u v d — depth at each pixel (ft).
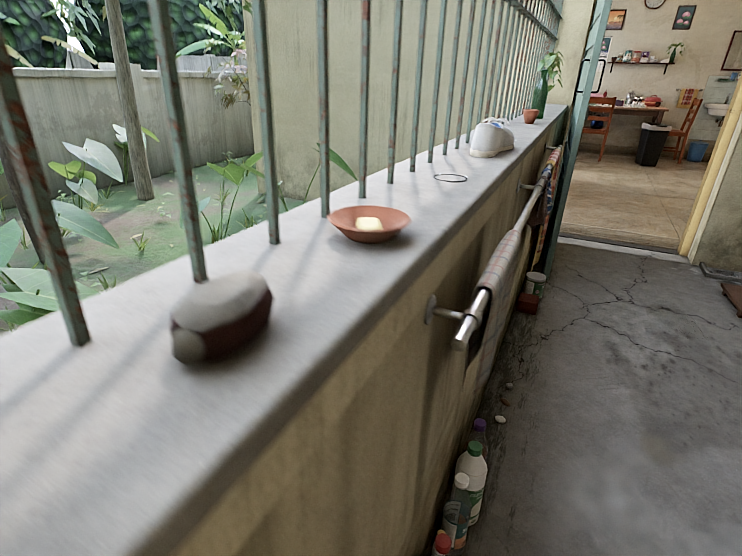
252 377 0.947
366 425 1.552
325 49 1.683
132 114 12.619
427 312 1.985
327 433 1.244
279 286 1.341
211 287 1.035
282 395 0.904
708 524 4.232
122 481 0.705
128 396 0.883
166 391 0.899
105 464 0.734
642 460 4.900
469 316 1.939
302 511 1.198
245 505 0.923
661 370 6.414
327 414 1.217
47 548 0.608
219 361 0.994
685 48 21.743
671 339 7.183
